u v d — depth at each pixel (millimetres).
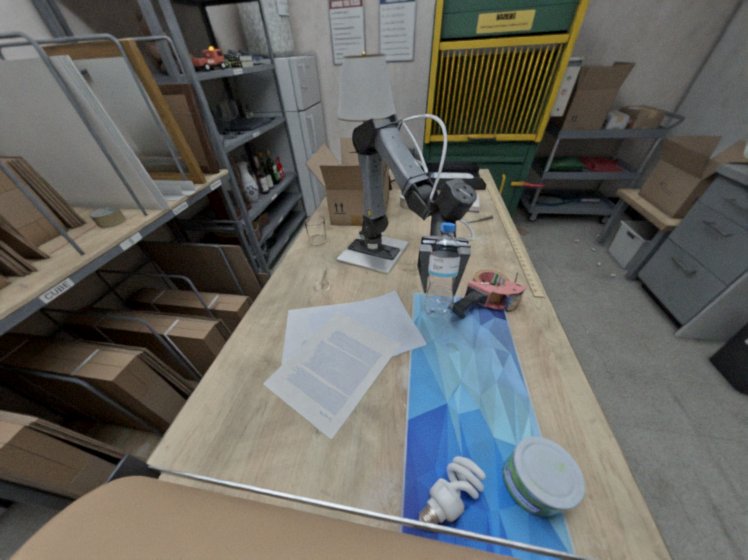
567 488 398
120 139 968
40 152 1052
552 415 553
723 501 1120
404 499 460
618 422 1366
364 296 845
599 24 2172
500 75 2382
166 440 554
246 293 1890
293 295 865
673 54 2213
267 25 2156
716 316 1575
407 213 1245
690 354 1628
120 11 1519
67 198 1210
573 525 428
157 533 261
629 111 2290
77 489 686
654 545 407
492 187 1403
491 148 2254
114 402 1060
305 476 495
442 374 629
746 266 1372
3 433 570
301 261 1003
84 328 1340
